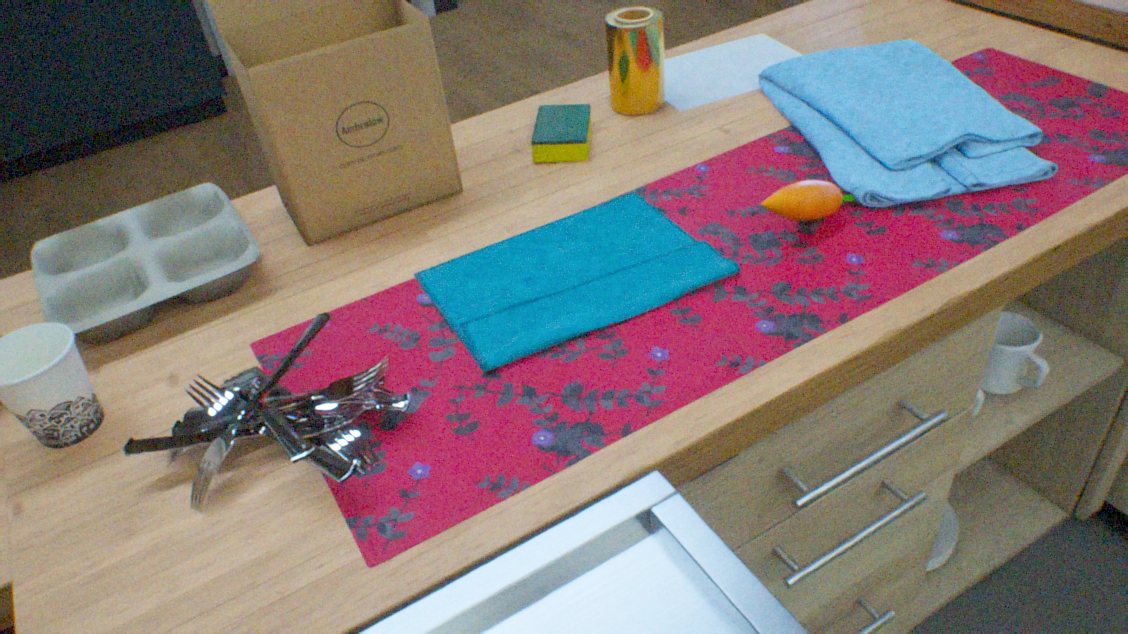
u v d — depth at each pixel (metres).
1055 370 1.252
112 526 0.682
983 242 0.852
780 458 0.813
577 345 0.794
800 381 0.728
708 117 1.127
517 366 0.780
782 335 0.775
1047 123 1.022
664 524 0.610
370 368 0.721
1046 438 1.444
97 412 0.771
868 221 0.901
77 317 0.900
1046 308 1.340
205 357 0.839
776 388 0.725
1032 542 1.452
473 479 0.680
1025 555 1.547
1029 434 1.473
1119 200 0.885
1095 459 1.393
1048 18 1.222
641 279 0.856
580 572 0.608
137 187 3.058
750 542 0.871
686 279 0.841
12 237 2.866
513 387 0.758
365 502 0.673
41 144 3.153
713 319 0.803
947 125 0.963
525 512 0.650
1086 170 0.934
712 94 1.179
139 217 0.994
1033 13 1.239
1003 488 1.524
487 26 3.970
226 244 0.961
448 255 0.936
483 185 1.048
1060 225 0.862
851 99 1.065
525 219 0.977
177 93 3.303
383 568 0.623
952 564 1.416
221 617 0.605
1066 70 1.126
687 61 1.275
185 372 0.824
